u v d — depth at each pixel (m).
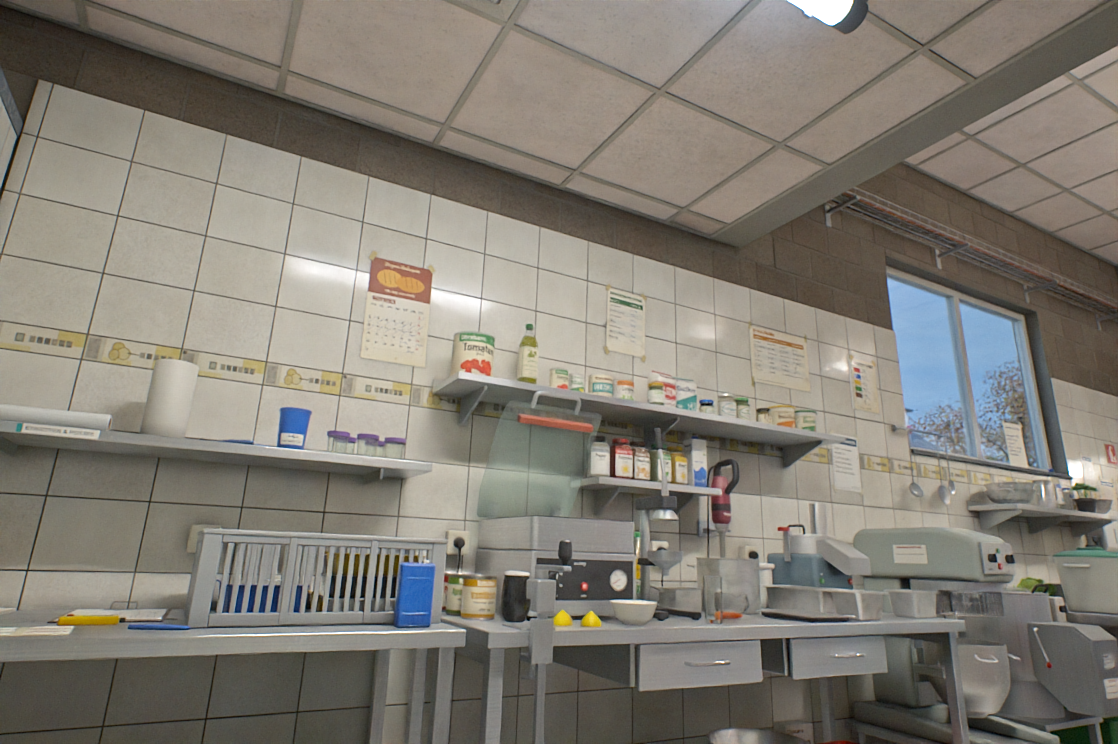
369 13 2.047
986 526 3.914
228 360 2.132
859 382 3.697
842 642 2.202
